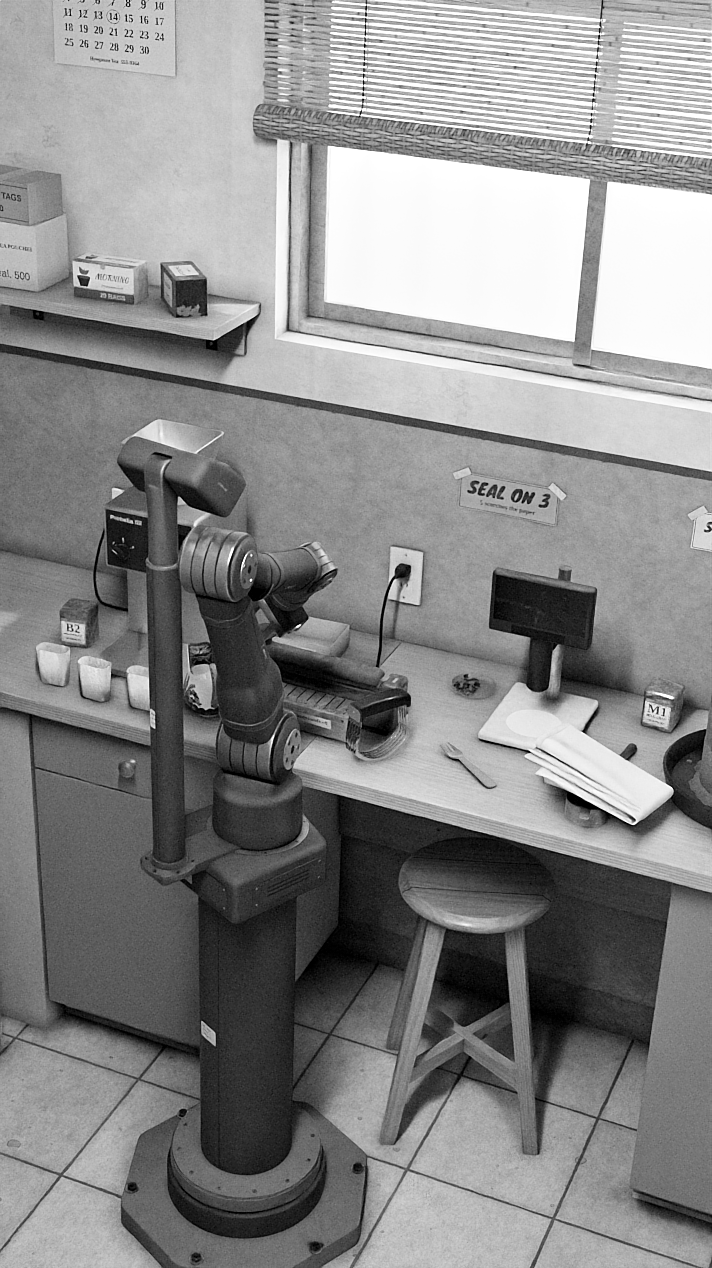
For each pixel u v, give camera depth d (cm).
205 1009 307.5
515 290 329.8
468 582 347.2
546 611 311.3
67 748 339.0
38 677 340.2
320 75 312.6
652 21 285.8
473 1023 356.6
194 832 294.3
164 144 333.2
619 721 332.5
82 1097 357.5
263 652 272.7
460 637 353.4
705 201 305.0
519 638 348.0
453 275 333.5
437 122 307.5
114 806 340.5
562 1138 351.6
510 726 324.6
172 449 252.9
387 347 339.1
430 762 317.0
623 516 327.8
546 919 374.9
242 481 255.8
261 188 329.0
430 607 353.3
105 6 325.7
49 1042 372.0
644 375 322.6
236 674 270.4
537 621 312.9
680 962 302.6
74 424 369.3
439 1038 377.3
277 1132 319.2
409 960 357.0
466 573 346.5
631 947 369.0
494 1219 331.9
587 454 325.3
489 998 389.7
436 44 316.0
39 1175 338.0
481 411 330.4
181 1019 358.3
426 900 328.0
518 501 335.0
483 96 302.2
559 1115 357.4
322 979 393.7
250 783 286.3
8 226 336.3
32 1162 341.0
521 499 334.6
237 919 285.7
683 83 288.0
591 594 306.3
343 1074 366.2
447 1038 352.2
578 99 295.9
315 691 326.6
